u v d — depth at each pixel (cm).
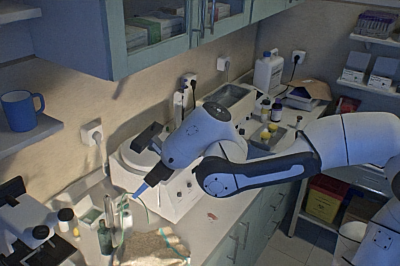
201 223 127.7
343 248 88.8
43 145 118.2
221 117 73.3
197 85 193.4
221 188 70.1
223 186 69.8
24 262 87.1
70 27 88.7
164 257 109.2
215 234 123.3
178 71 172.7
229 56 214.9
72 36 89.9
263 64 214.5
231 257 146.1
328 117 70.4
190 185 127.4
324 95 209.7
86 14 83.0
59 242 93.2
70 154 130.1
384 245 76.8
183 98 164.0
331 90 226.2
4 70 98.1
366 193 243.9
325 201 212.8
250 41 234.1
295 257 224.4
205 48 187.3
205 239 121.2
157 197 124.4
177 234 122.8
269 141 177.9
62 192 131.3
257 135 181.5
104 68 88.0
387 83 187.8
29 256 88.7
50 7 89.9
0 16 74.1
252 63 249.9
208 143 77.0
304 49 224.8
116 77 88.9
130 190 132.9
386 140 63.9
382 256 77.3
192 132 75.2
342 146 66.2
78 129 129.3
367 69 208.0
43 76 109.3
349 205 212.0
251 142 173.1
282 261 221.4
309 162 65.9
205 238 121.6
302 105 207.5
